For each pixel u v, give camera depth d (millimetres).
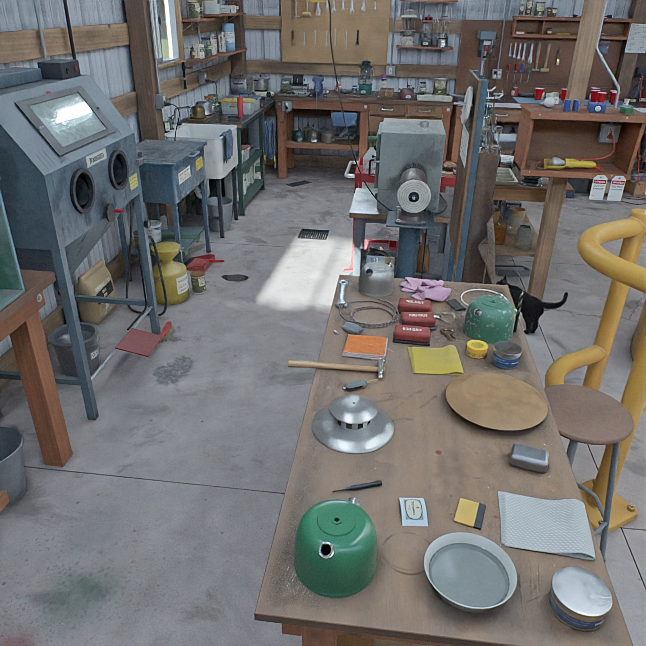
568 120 3488
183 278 4068
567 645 1005
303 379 3311
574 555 1168
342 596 1079
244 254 4918
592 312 4086
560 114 3184
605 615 1015
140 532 2346
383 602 1073
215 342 3653
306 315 3983
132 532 2346
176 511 2446
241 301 4153
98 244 4204
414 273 3011
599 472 2395
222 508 2464
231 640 1956
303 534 1081
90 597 2088
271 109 7284
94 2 3906
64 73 2858
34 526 2364
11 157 2360
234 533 2350
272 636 1971
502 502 1287
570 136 3528
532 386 1686
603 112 3210
